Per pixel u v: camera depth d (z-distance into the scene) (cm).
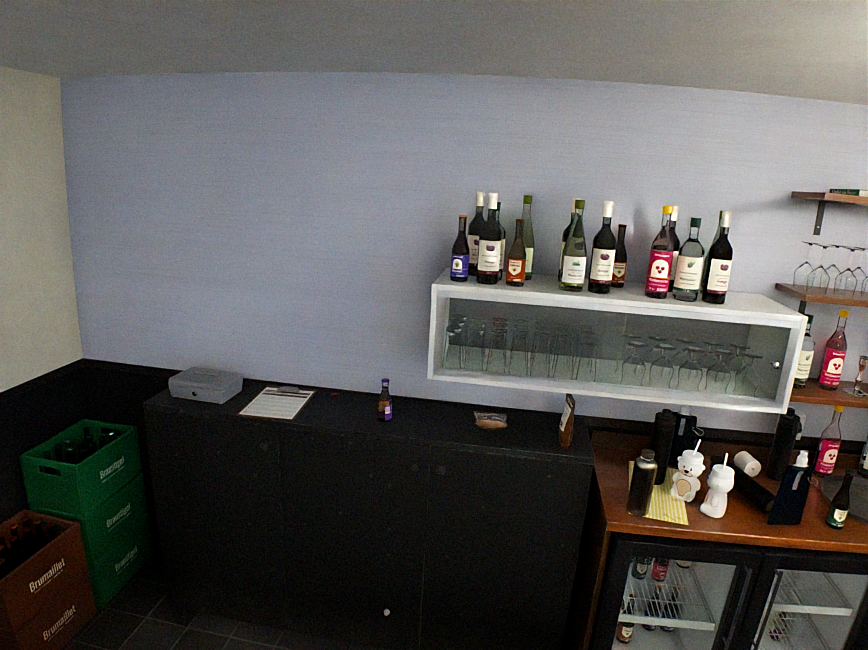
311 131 208.3
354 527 208.2
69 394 243.4
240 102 209.5
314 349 230.5
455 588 208.3
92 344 247.7
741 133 185.2
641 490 169.3
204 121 213.5
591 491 208.3
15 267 208.0
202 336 237.3
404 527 204.7
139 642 213.4
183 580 229.3
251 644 218.7
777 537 161.8
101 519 225.9
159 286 234.6
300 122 208.0
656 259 172.2
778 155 185.0
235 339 235.1
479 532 200.4
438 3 116.1
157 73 210.8
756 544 163.1
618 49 143.6
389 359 226.5
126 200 227.1
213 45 162.3
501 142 198.9
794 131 182.1
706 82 173.5
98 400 255.0
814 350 199.3
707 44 129.7
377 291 220.1
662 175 193.1
